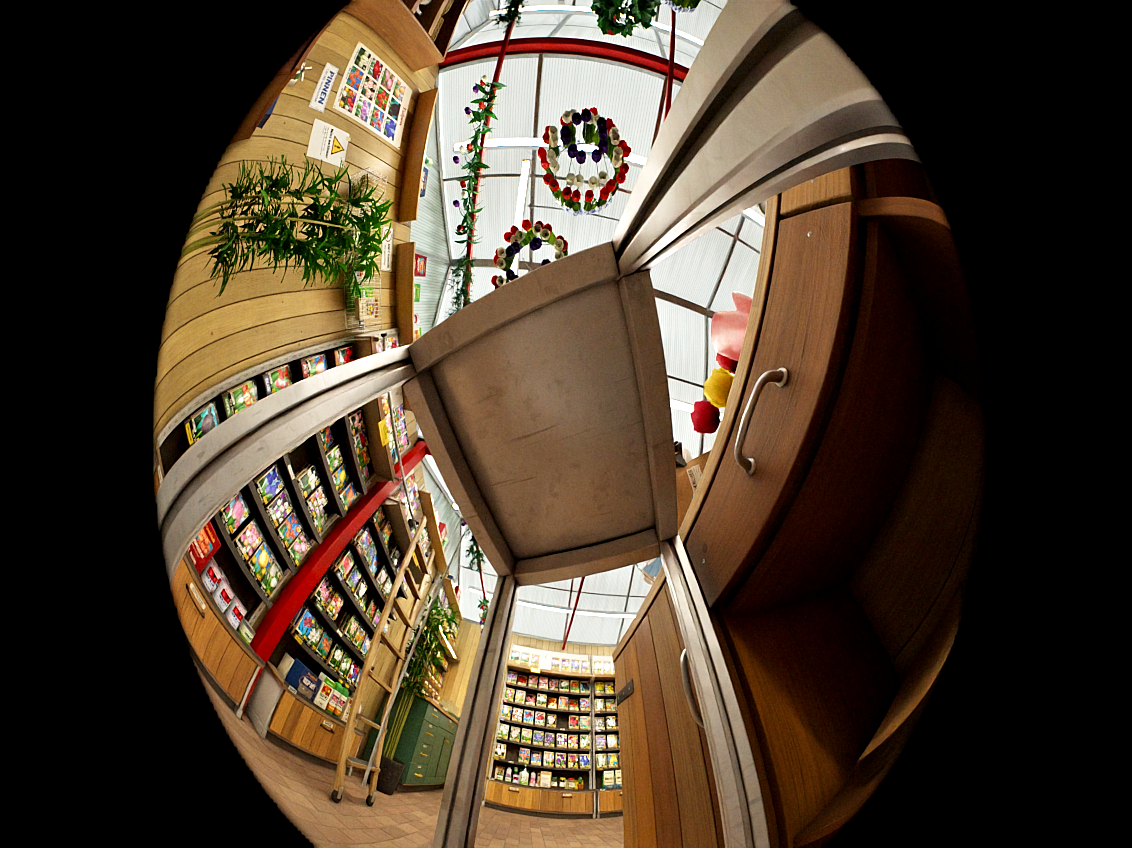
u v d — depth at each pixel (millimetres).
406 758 947
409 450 1972
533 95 1068
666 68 754
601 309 278
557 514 406
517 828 849
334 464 995
